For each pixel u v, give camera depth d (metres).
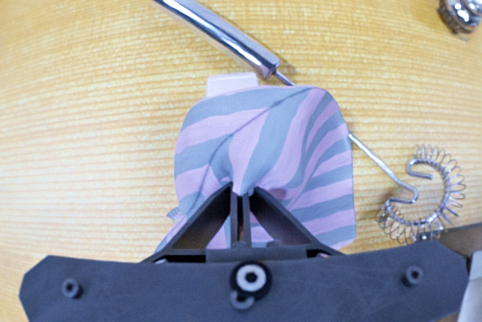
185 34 0.194
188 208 0.136
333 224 0.187
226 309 0.051
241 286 0.052
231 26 0.170
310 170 0.158
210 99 0.125
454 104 0.194
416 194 0.174
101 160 0.194
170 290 0.054
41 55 0.194
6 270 0.193
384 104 0.194
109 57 0.194
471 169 0.194
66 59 0.194
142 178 0.194
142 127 0.194
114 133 0.194
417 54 0.194
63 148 0.194
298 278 0.056
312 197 0.188
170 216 0.182
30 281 0.053
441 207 0.154
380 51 0.194
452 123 0.194
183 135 0.133
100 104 0.194
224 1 0.195
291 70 0.194
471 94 0.194
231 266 0.058
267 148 0.110
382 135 0.194
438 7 0.195
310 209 0.189
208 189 0.128
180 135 0.137
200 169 0.124
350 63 0.194
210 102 0.125
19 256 0.193
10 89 0.194
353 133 0.194
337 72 0.194
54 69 0.194
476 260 0.121
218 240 0.147
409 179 0.194
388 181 0.194
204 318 0.050
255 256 0.064
